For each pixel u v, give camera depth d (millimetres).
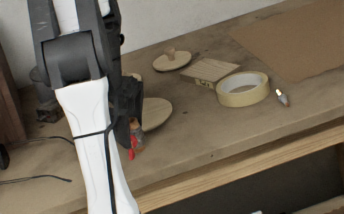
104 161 1083
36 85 1715
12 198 1417
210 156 1398
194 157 1392
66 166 1472
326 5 1840
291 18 1818
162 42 1886
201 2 1888
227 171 1471
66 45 1068
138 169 1399
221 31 1858
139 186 1386
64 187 1407
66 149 1530
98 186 1086
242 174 1481
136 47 1891
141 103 1441
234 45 1769
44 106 1654
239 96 1498
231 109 1510
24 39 1817
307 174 2144
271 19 1842
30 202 1390
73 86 1072
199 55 1767
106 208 1089
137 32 1877
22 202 1397
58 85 1070
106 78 1111
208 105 1547
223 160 1460
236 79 1578
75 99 1074
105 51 1076
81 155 1085
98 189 1087
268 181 2122
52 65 1068
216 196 2099
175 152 1420
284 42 1714
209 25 1915
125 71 1789
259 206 2145
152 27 1882
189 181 1459
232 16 1921
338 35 1679
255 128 1425
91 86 1071
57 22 1114
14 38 1811
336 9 1806
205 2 1891
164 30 1892
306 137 1486
